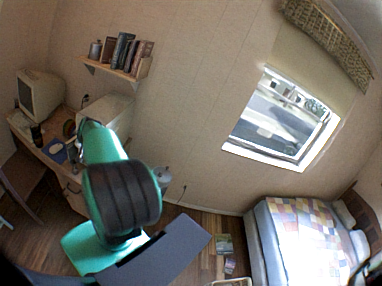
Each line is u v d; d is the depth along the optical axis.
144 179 0.149
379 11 0.286
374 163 1.126
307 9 0.648
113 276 0.105
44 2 0.536
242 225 1.450
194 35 0.848
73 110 1.045
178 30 0.837
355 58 0.719
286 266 0.554
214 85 0.967
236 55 0.886
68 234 0.241
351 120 1.026
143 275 0.130
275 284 0.468
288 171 1.268
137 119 1.085
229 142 1.264
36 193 0.697
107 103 0.767
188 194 1.414
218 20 0.805
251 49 0.865
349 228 0.841
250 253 0.935
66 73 0.946
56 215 0.691
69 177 0.582
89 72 0.946
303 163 1.300
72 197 0.710
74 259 0.178
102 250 0.265
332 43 0.708
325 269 0.421
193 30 0.835
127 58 0.758
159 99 1.017
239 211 1.553
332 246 0.660
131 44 0.727
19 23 0.399
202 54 0.893
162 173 0.959
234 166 1.234
